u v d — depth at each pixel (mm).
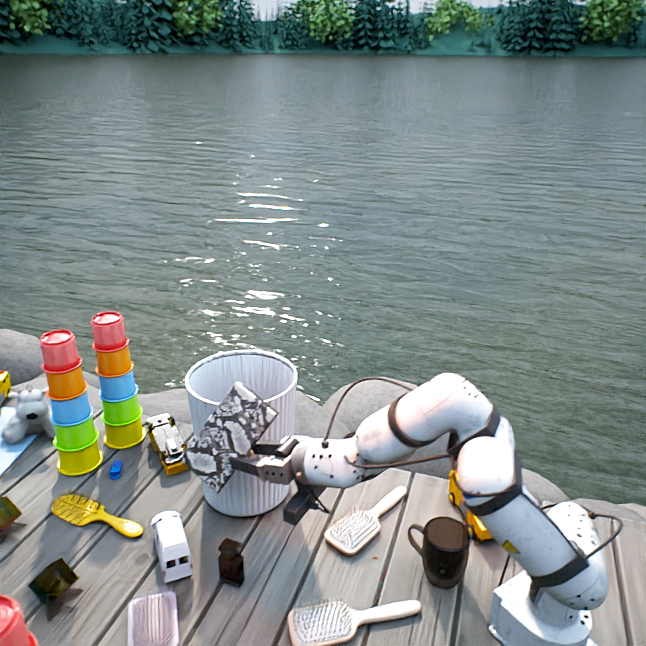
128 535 1231
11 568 1165
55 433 1389
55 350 1282
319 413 2145
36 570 1161
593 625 1068
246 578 1148
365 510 1319
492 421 862
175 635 1021
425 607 1094
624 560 1203
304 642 1011
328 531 1240
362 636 1042
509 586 1046
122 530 1237
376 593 1132
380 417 920
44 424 1538
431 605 1098
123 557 1191
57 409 1343
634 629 1063
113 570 1162
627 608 1104
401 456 922
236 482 1234
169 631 1024
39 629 1046
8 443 1513
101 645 1019
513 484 779
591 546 861
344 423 2476
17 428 1505
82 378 1355
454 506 1333
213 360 1327
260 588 1128
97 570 1162
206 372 1320
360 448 926
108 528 1271
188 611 1080
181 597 1107
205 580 1142
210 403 1154
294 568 1171
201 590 1121
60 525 1268
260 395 1386
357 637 1038
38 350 3128
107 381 1429
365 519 1267
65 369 1307
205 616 1073
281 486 1298
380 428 910
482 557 1204
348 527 1242
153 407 2280
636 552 1223
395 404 906
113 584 1132
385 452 909
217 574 1155
